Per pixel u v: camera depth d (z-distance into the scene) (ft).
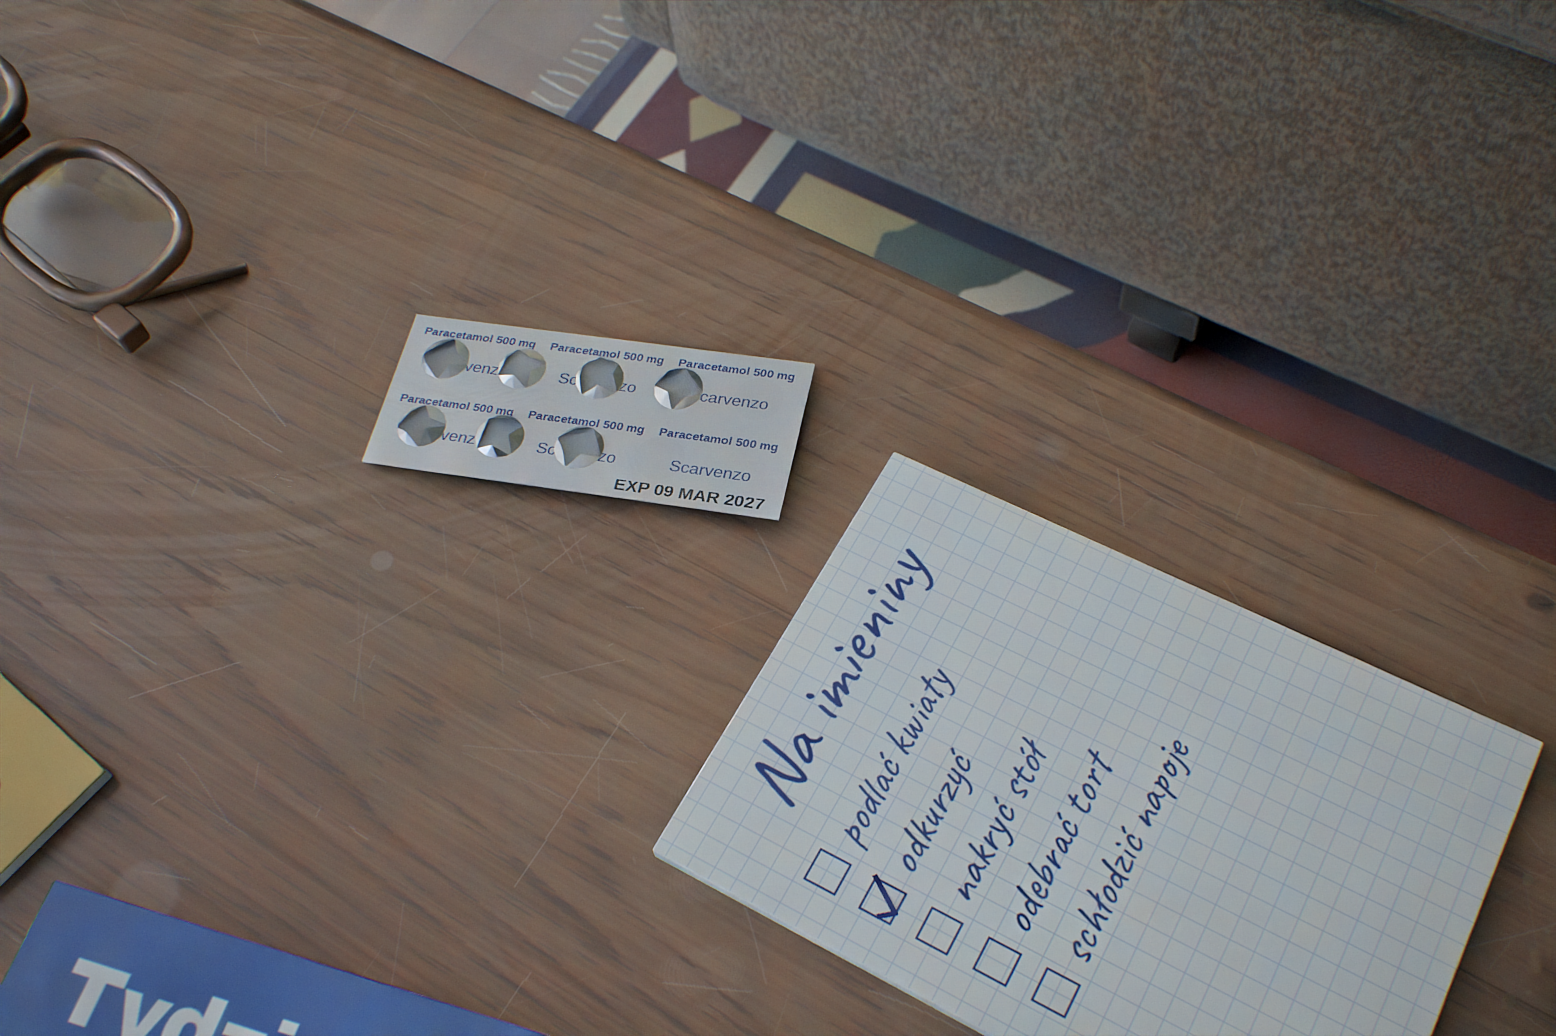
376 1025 1.092
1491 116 2.226
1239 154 2.517
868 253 3.245
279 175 1.443
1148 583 1.207
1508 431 2.694
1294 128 2.421
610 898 1.136
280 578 1.262
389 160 1.444
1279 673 1.169
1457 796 1.122
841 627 1.204
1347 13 2.243
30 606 1.263
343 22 1.526
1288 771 1.137
